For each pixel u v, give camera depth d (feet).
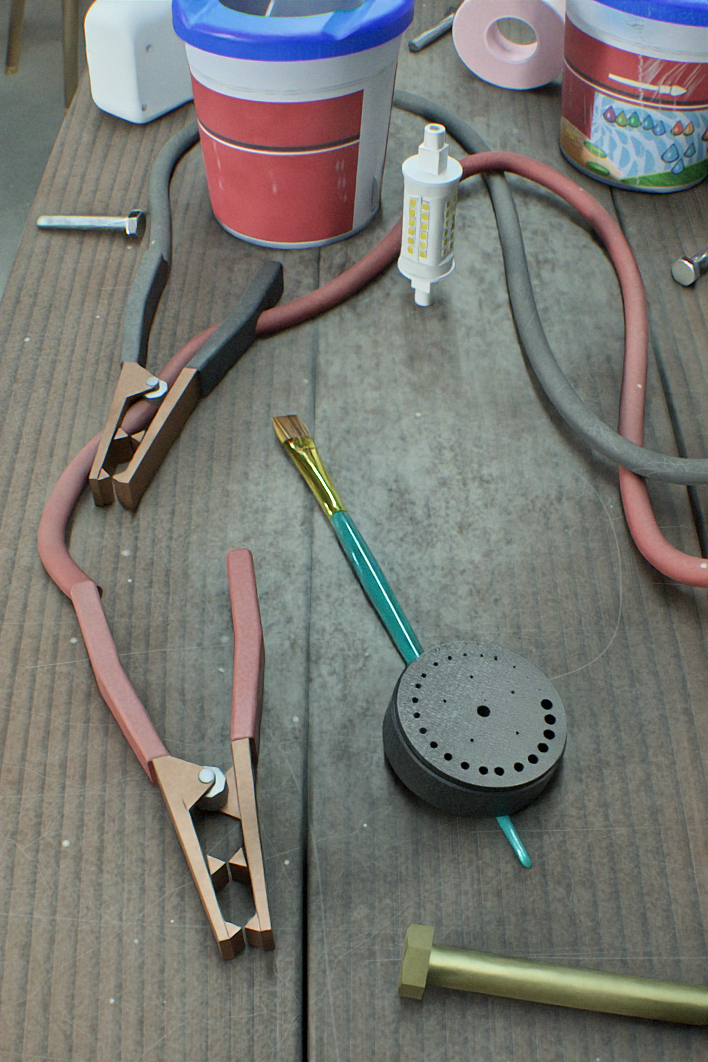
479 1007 1.179
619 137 1.843
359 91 1.573
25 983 1.167
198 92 1.605
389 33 1.504
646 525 1.471
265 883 1.181
